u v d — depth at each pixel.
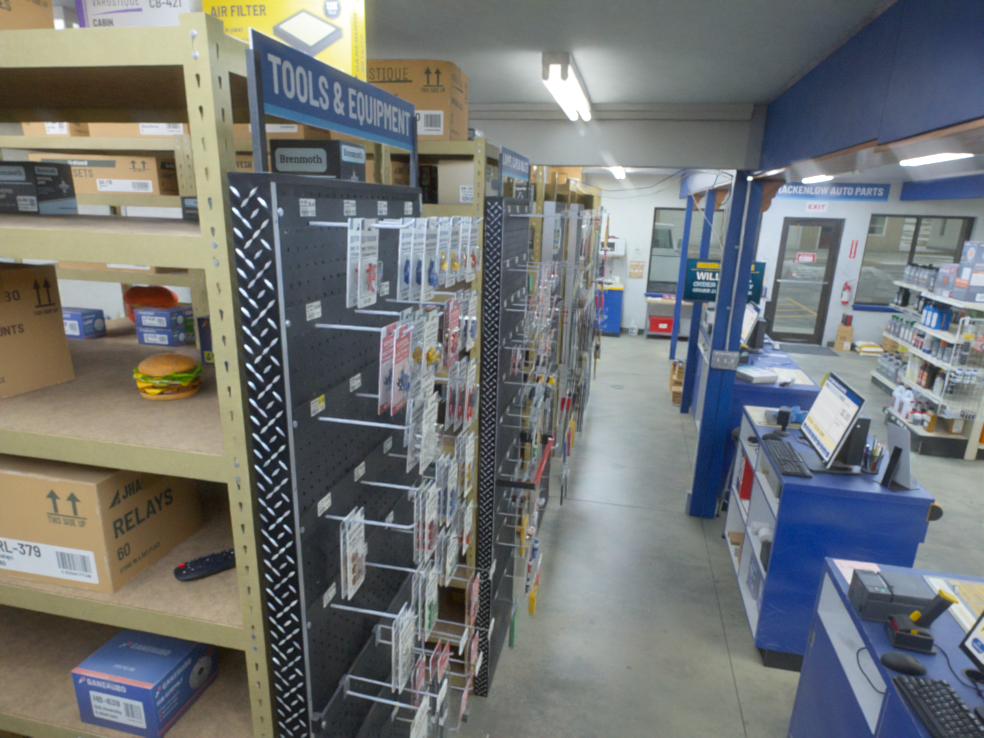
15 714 1.253
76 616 1.130
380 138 1.178
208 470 0.973
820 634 2.204
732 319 4.193
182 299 6.288
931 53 1.525
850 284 10.383
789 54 2.415
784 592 2.990
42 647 1.439
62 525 1.104
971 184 7.840
